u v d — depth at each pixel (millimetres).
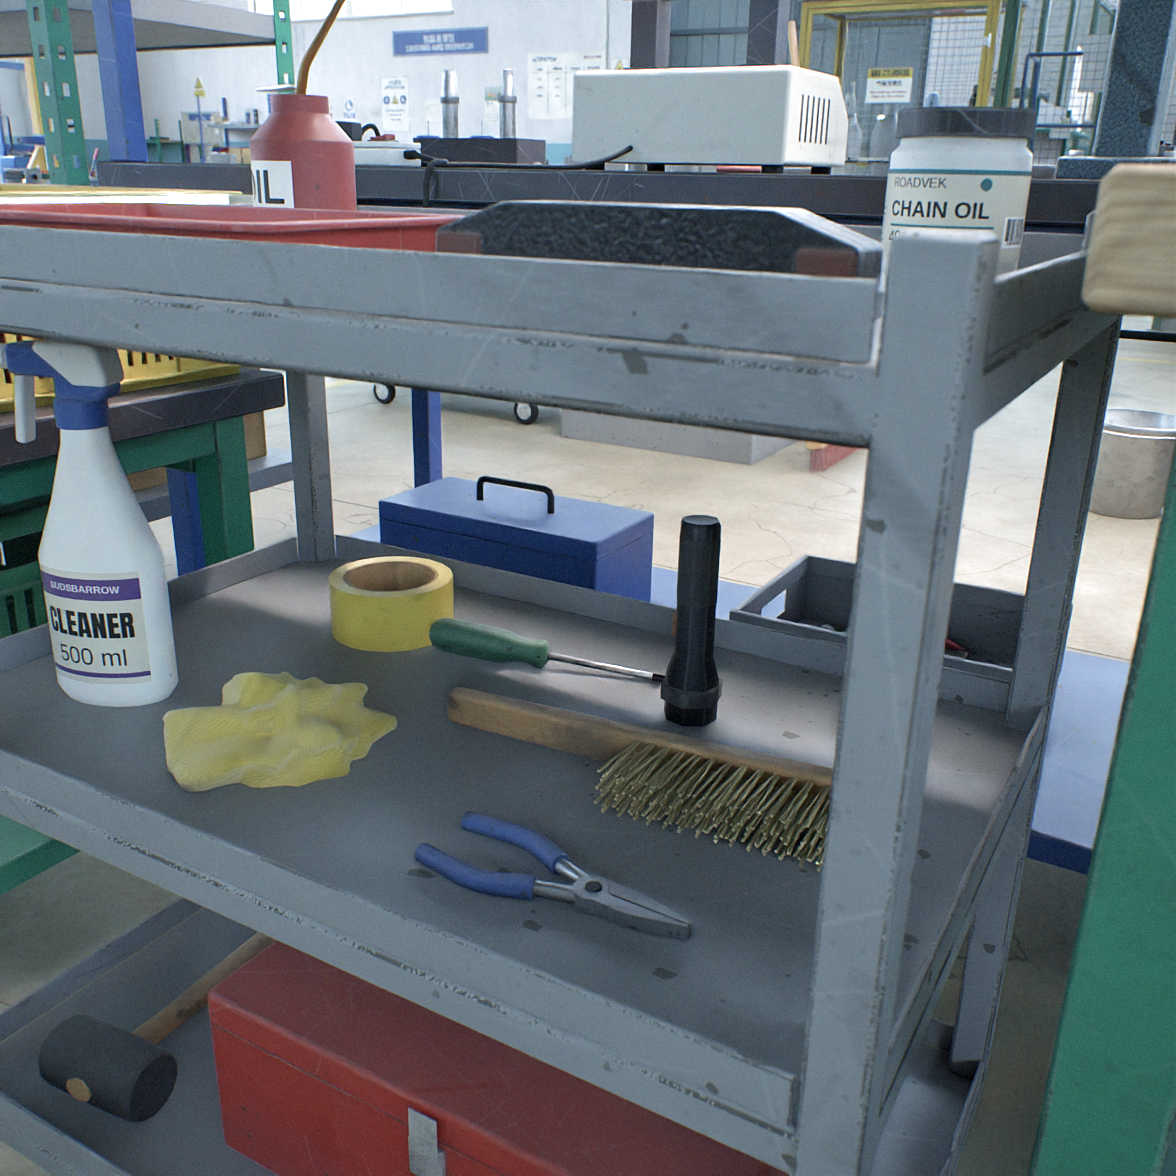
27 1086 895
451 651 916
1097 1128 437
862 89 12291
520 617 1005
